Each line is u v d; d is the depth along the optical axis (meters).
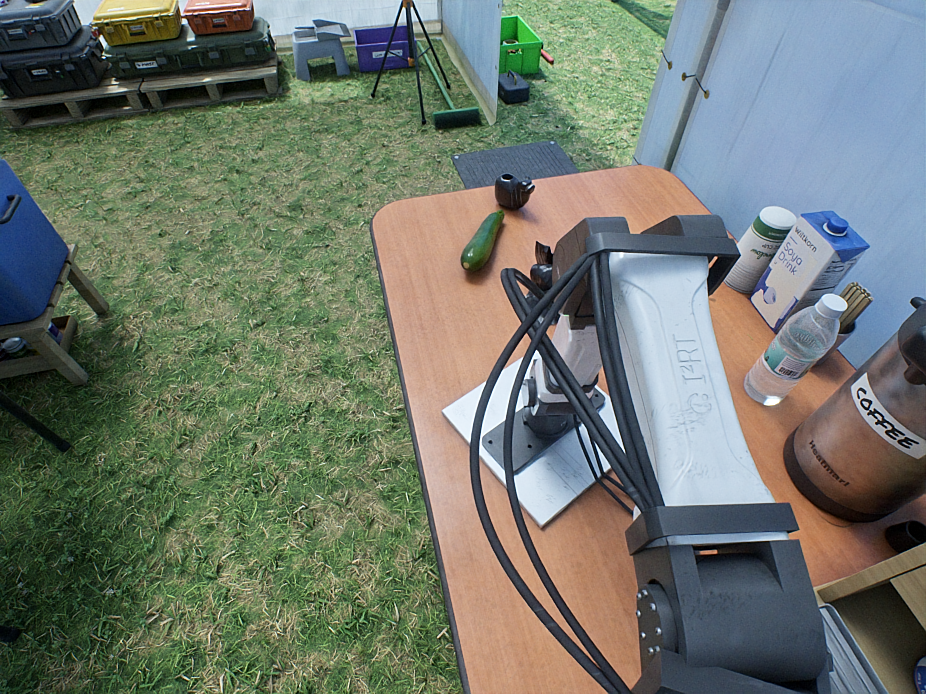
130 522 1.400
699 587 0.232
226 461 1.519
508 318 0.893
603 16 3.967
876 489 0.589
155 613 1.250
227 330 1.860
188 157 2.652
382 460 1.517
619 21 3.892
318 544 1.358
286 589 1.286
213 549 1.351
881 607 0.574
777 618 0.226
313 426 1.594
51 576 1.307
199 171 2.541
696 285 0.303
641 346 0.293
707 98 1.151
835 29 0.825
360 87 3.170
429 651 1.194
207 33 2.890
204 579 1.302
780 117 0.968
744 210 1.109
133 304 1.952
